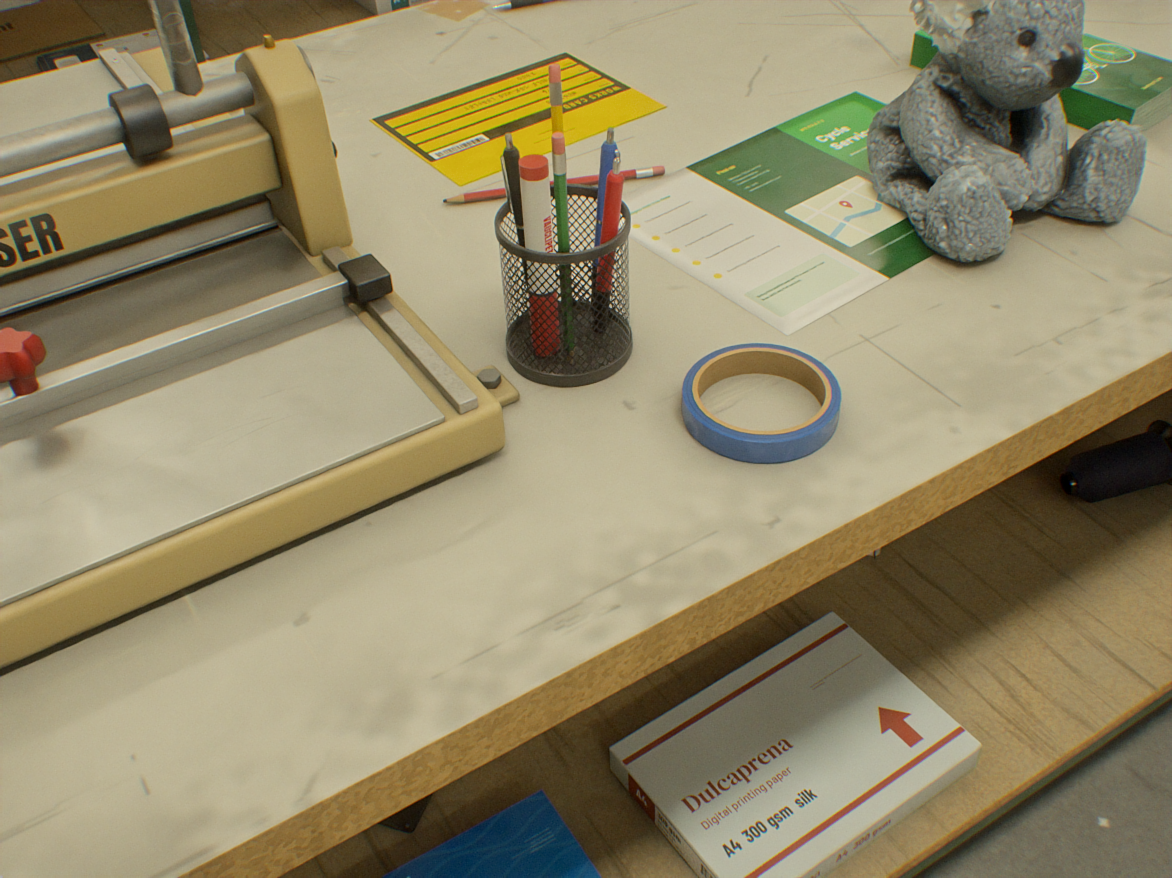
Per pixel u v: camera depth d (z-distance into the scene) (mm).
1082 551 1424
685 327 807
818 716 1219
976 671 1300
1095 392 744
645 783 1169
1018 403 736
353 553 663
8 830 542
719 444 705
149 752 571
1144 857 1369
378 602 635
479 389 698
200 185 766
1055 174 864
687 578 640
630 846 1161
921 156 862
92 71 1036
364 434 666
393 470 670
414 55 1146
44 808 550
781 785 1161
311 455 655
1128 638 1326
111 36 2665
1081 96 979
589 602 630
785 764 1179
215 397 695
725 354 754
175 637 623
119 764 566
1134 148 849
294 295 742
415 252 888
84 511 629
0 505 634
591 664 607
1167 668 1294
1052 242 867
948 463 699
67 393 691
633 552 656
